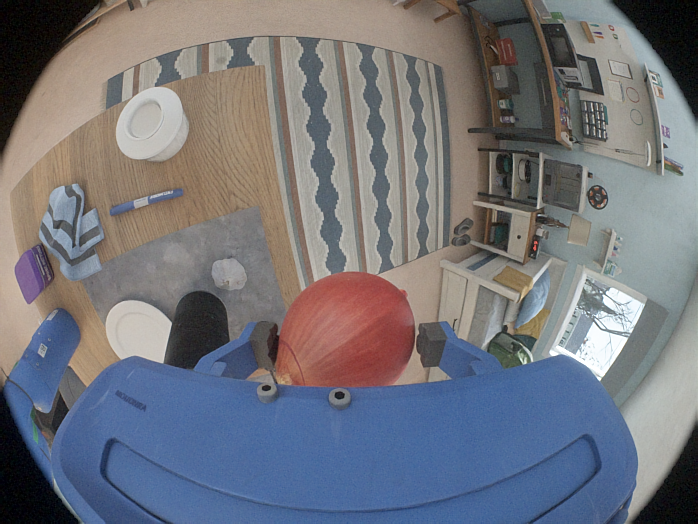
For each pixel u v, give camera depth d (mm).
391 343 92
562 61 571
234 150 294
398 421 51
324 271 1328
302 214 1139
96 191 179
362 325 89
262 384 58
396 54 1002
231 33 555
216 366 74
